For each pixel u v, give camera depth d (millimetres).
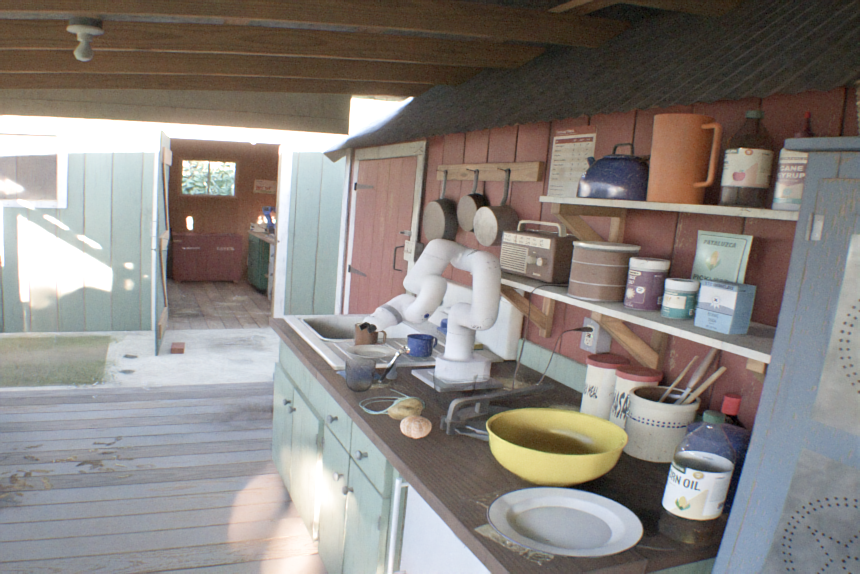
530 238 1881
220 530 2379
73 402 3652
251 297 7439
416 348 2195
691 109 1542
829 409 784
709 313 1265
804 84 1141
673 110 1594
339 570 1891
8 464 2781
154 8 1923
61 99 3486
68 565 2056
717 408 1469
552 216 2093
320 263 5928
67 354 4639
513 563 982
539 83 2440
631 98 1643
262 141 5497
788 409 842
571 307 2000
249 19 2042
